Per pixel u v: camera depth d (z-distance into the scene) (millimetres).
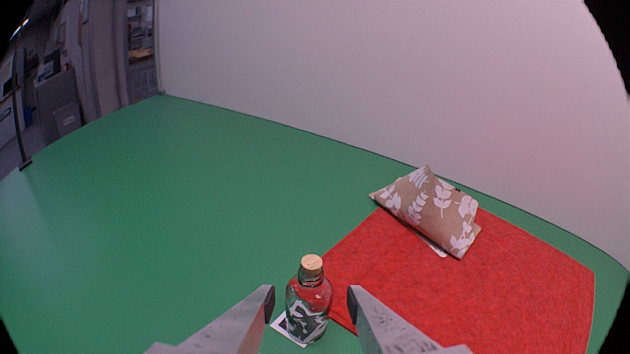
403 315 281
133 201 423
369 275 328
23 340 149
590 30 189
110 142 604
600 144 286
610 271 274
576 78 279
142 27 6481
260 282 319
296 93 631
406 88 492
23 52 2997
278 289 312
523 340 230
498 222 412
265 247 365
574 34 236
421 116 500
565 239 374
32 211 366
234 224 397
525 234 385
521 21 306
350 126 595
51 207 385
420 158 538
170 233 372
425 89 472
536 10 273
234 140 612
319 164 541
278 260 348
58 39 2363
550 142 366
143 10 6200
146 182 469
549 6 246
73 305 243
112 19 1551
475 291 302
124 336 233
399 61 475
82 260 305
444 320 272
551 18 258
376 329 106
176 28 749
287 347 253
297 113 654
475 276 321
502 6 314
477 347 237
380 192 436
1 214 331
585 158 322
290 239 379
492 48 366
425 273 330
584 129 305
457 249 340
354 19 480
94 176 478
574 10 199
